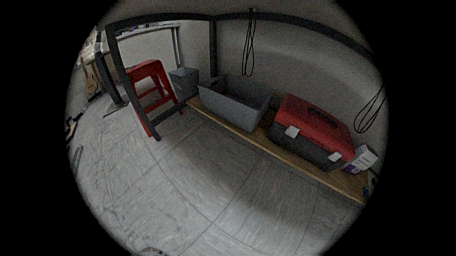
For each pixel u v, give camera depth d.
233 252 0.214
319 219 0.255
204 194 0.411
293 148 0.385
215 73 0.765
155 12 0.216
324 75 0.350
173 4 0.197
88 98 1.063
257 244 0.236
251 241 0.250
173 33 0.723
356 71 0.206
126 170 0.421
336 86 0.328
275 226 0.290
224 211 0.358
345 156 0.217
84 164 0.308
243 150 0.596
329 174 0.304
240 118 0.461
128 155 0.496
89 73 0.822
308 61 0.371
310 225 0.249
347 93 0.294
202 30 0.616
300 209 0.328
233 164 0.532
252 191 0.427
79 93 0.733
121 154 0.488
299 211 0.321
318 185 0.399
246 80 0.594
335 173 0.299
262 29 0.410
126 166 0.439
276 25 0.354
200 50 0.758
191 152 0.572
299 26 0.272
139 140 0.594
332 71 0.308
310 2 0.099
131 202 0.302
